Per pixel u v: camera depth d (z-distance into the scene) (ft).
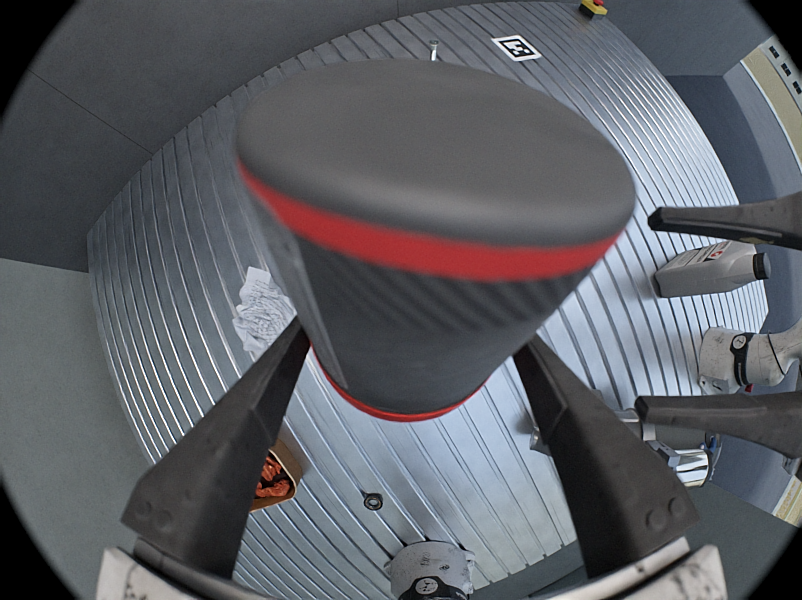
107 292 1.441
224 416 0.180
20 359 0.807
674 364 1.434
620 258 1.493
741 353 1.018
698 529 2.561
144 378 1.408
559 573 4.087
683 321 1.440
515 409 1.413
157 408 1.397
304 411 1.410
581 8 1.588
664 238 1.473
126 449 1.930
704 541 2.141
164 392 1.414
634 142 1.515
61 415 1.187
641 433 0.973
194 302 1.440
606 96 1.549
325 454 1.396
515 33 1.569
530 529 1.400
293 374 0.285
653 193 1.491
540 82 1.546
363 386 0.228
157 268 1.452
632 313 1.443
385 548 1.358
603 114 1.525
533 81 1.533
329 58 1.540
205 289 1.460
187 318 1.434
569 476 0.173
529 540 1.357
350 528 1.366
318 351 0.235
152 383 1.407
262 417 0.208
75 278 1.996
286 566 1.334
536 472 1.390
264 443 0.210
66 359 1.544
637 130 1.523
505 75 1.533
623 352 1.440
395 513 1.375
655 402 0.195
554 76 1.540
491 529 1.366
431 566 1.158
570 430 0.185
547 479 1.386
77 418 1.407
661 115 1.543
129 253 1.459
